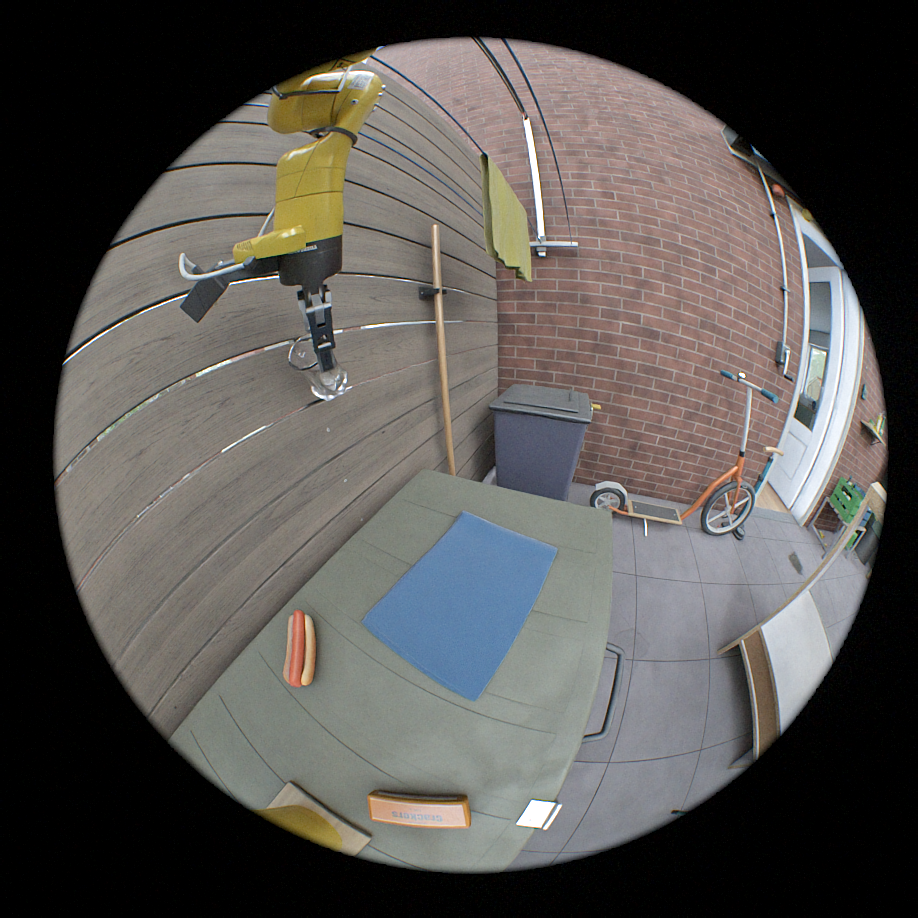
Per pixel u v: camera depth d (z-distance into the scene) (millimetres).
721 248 366
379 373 513
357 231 311
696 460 974
